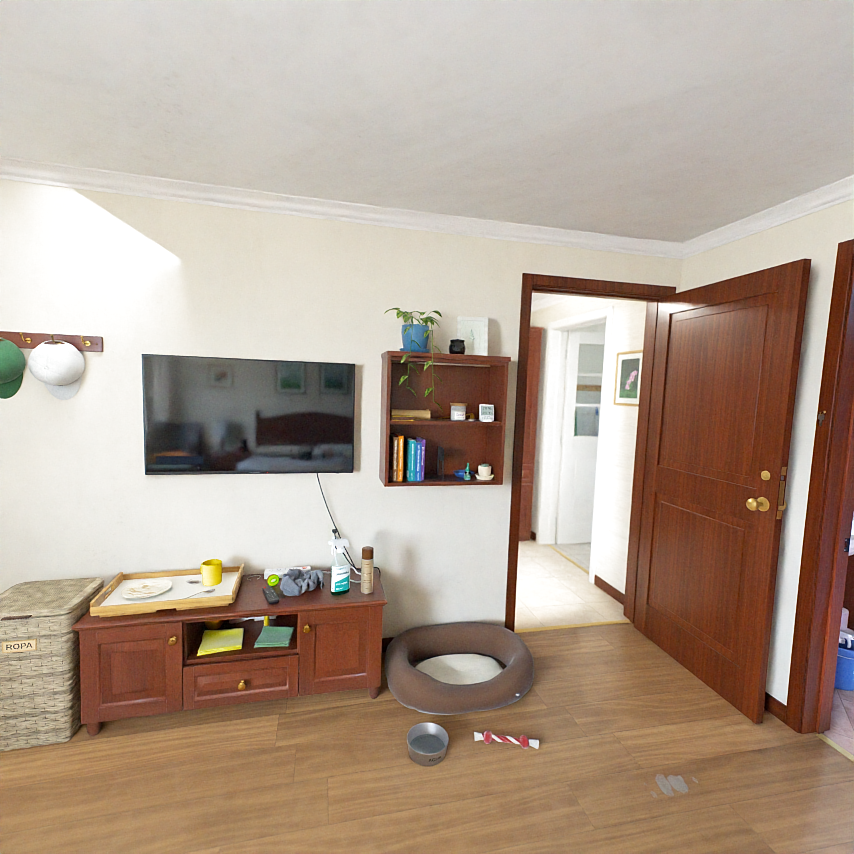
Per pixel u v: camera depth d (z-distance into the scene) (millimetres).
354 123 1572
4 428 2064
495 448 2454
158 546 2254
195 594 2018
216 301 2204
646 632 2809
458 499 2584
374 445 2445
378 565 2516
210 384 2178
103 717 1888
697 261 2646
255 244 2218
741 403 2190
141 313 2138
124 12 1148
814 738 2048
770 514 2038
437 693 2064
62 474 2132
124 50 1277
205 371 2168
